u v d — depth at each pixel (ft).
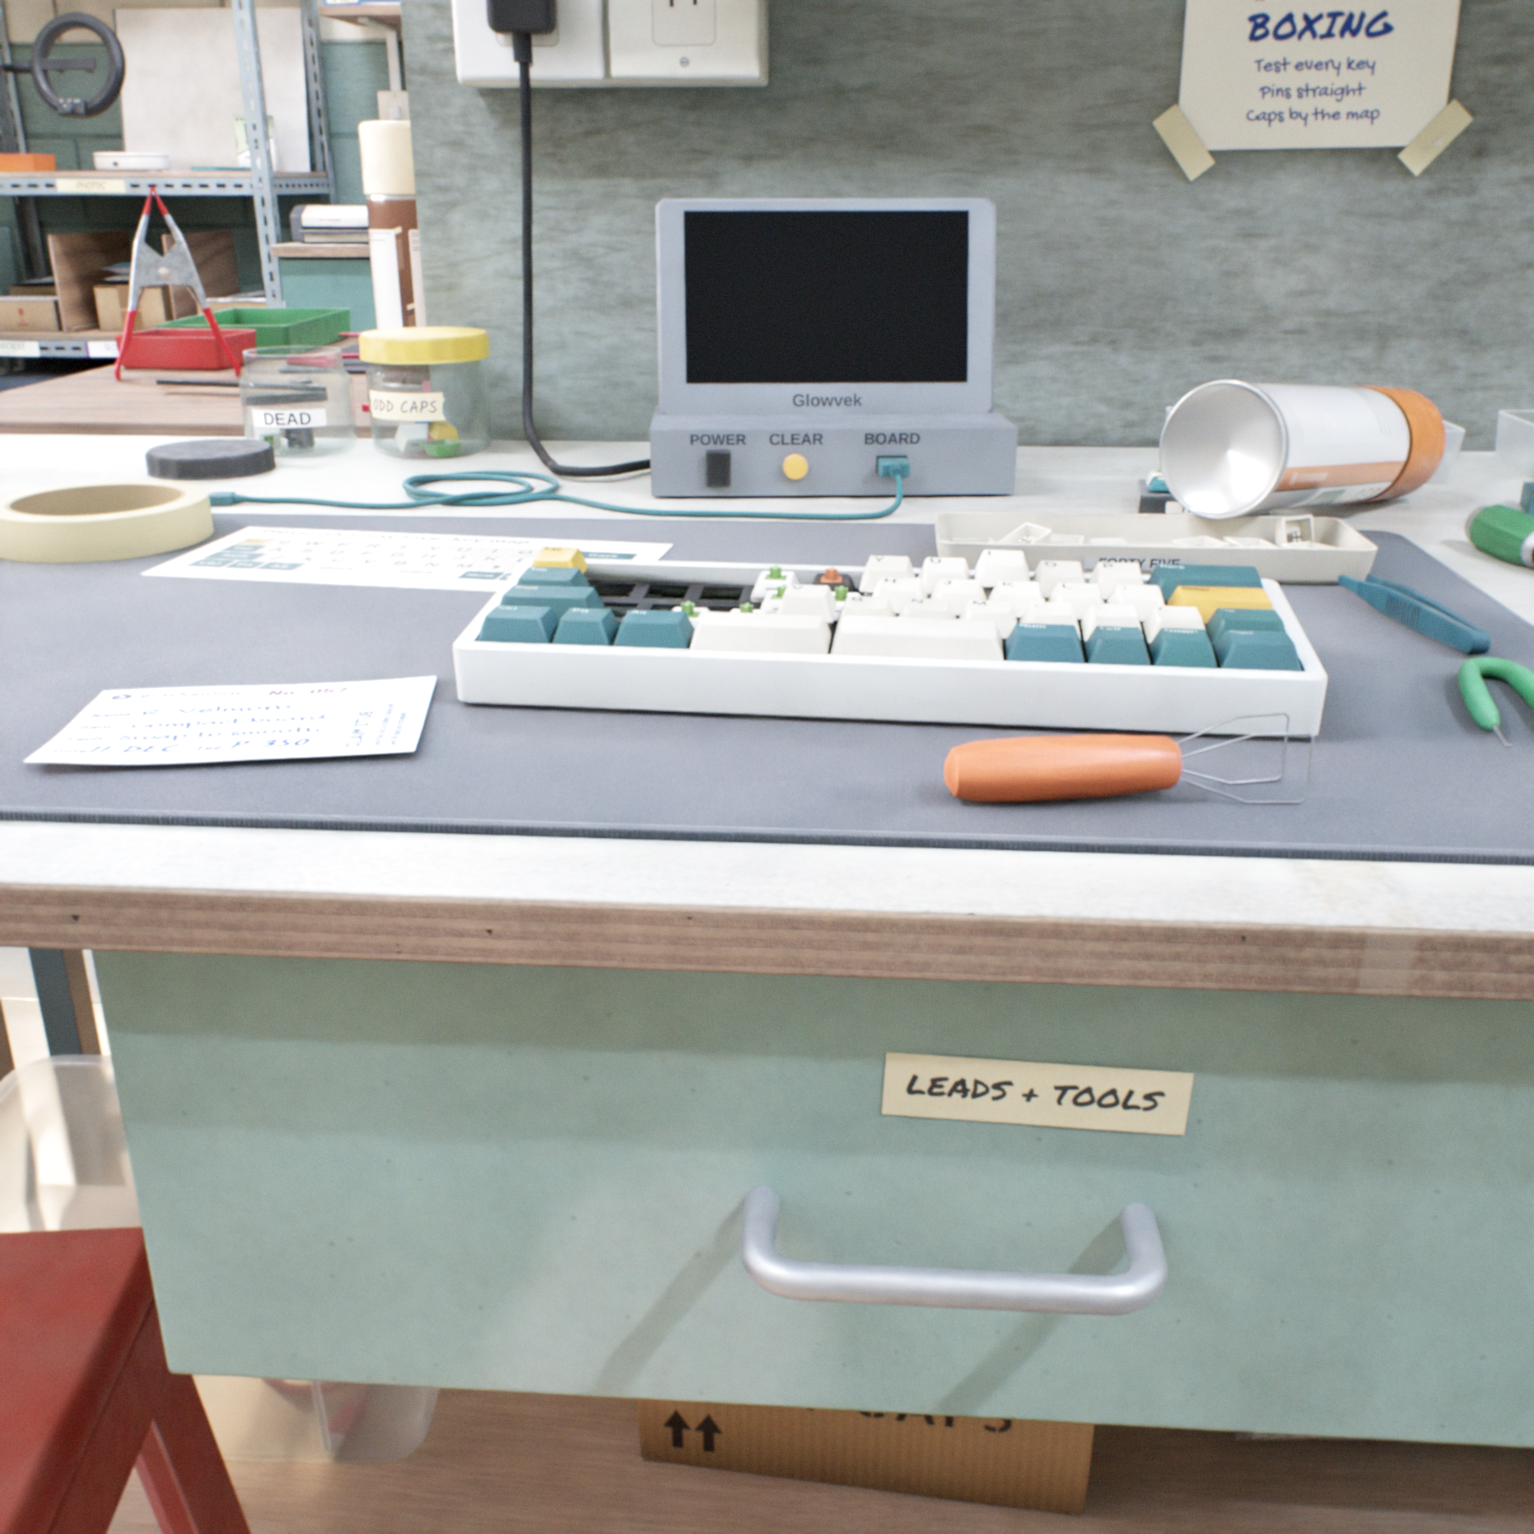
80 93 11.708
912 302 2.681
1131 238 2.945
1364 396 2.316
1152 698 1.436
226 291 11.850
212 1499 2.458
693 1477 2.977
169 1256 1.352
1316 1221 1.250
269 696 1.560
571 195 2.991
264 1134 1.295
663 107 2.920
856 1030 1.215
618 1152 1.276
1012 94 2.867
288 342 4.587
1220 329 2.995
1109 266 2.967
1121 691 1.437
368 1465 3.005
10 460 2.937
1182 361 3.022
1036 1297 1.162
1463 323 2.958
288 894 1.164
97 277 11.535
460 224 3.026
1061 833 1.240
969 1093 1.228
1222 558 1.980
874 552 2.171
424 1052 1.253
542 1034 1.238
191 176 10.564
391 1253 1.333
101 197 11.978
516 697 1.520
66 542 2.099
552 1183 1.292
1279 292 2.962
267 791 1.325
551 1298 1.338
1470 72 2.798
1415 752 1.415
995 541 2.184
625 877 1.185
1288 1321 1.289
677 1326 1.339
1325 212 2.903
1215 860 1.214
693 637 1.567
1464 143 2.842
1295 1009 1.180
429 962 1.221
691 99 2.911
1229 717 1.435
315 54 11.424
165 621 1.834
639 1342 1.349
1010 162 2.911
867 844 1.237
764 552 2.171
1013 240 2.962
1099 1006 1.191
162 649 1.725
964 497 2.595
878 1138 1.252
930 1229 1.281
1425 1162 1.222
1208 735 1.458
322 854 1.225
